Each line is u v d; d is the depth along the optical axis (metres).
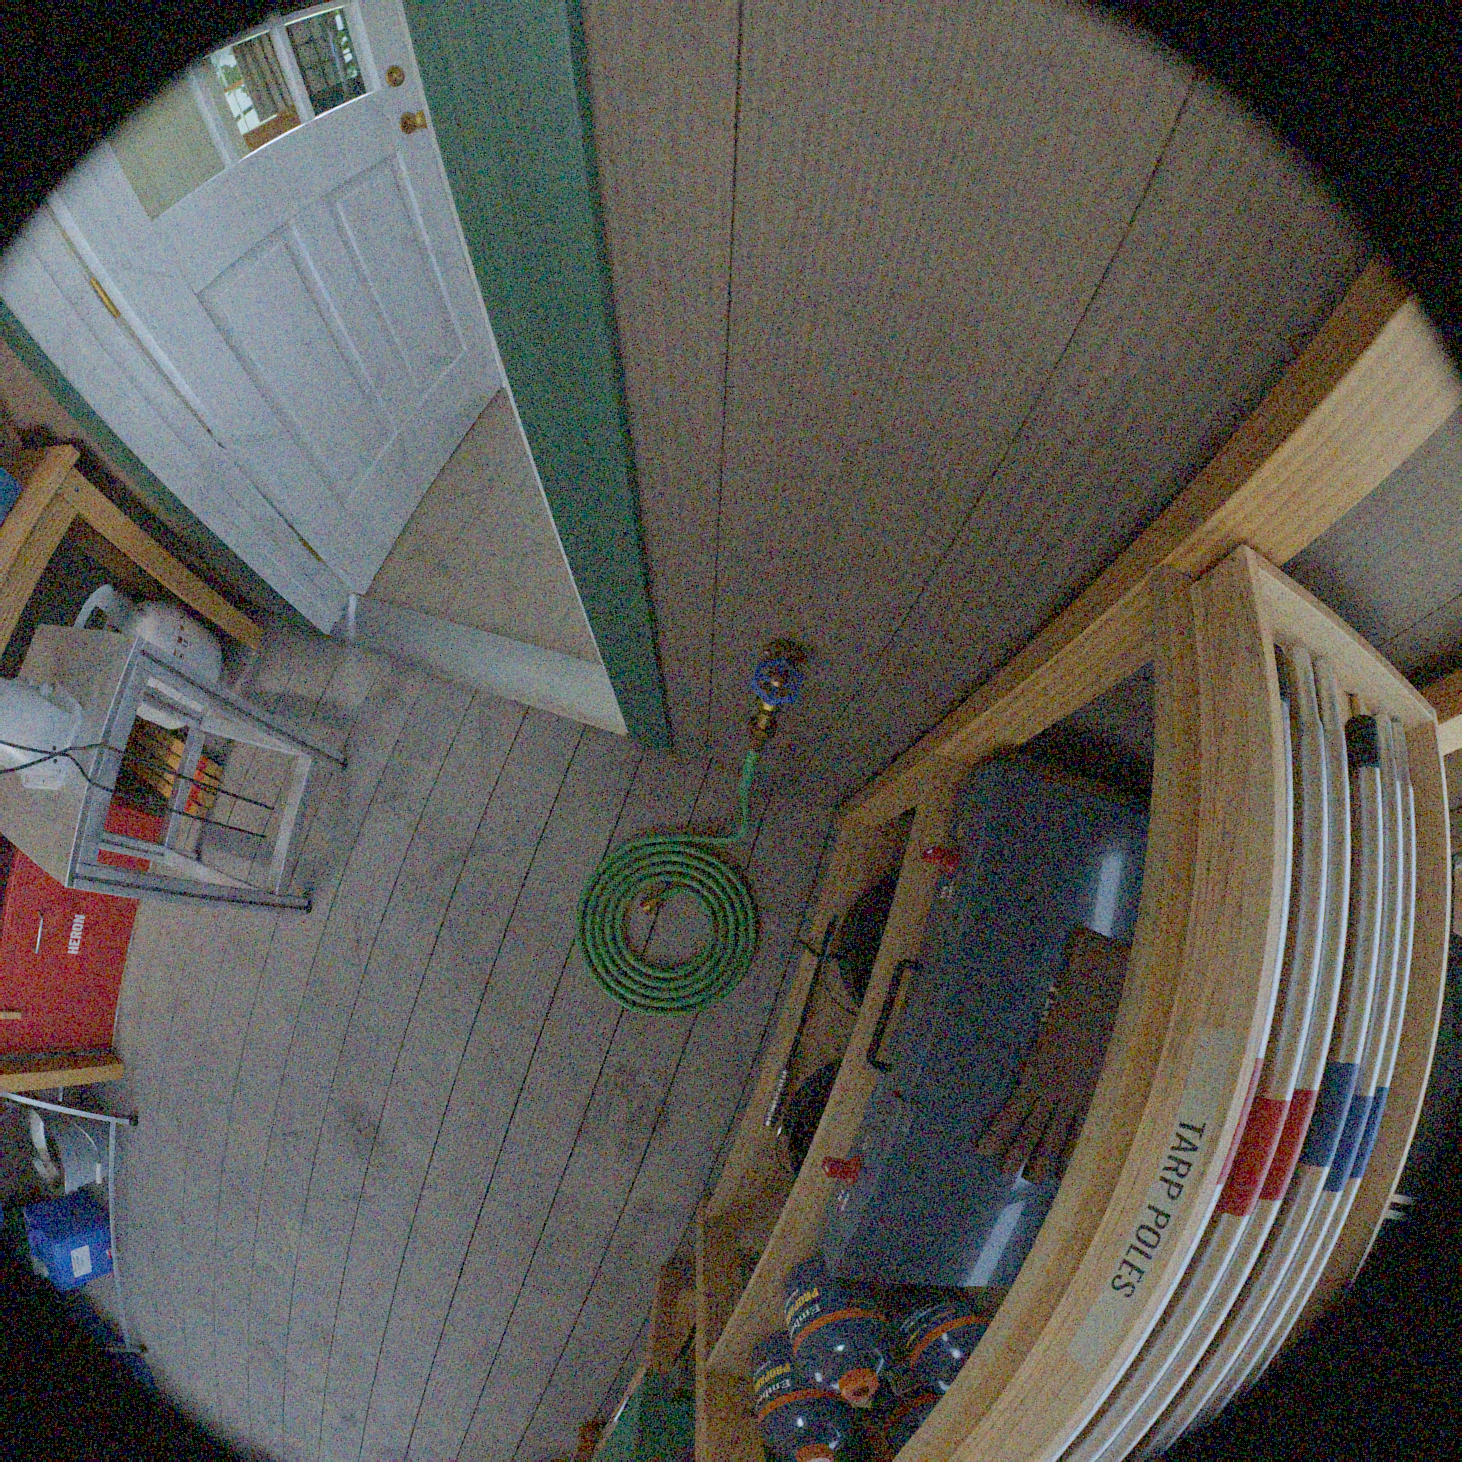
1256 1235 0.113
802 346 0.287
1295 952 0.163
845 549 0.457
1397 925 0.152
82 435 0.552
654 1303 0.753
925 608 0.491
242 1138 0.912
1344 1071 0.134
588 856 1.144
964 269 0.202
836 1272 0.376
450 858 1.141
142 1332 0.561
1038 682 0.422
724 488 0.436
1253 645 0.188
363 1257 0.840
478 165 0.188
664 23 0.110
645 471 0.444
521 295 0.279
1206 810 0.203
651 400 0.366
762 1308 0.439
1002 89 0.103
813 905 1.113
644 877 1.132
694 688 0.866
